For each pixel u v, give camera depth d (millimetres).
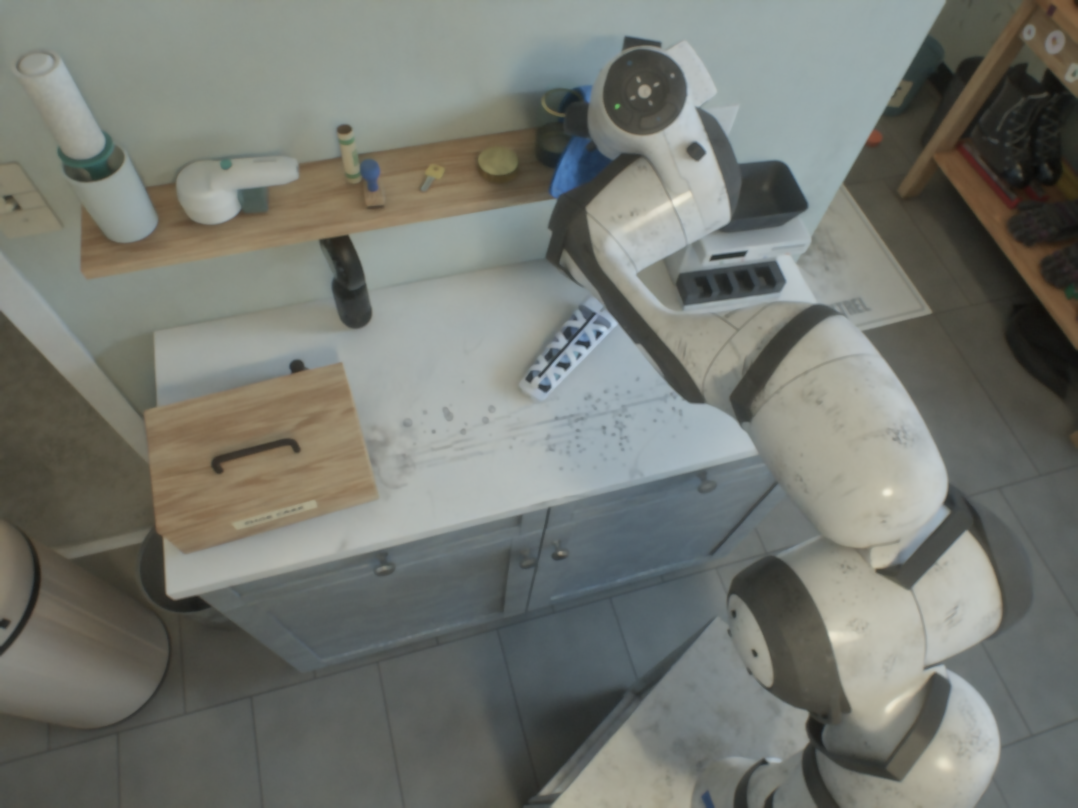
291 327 1182
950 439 2194
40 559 1273
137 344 1184
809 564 510
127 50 777
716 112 1091
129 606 1611
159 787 1631
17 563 1190
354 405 1037
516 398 1142
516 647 1827
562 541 1334
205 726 1698
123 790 1624
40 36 740
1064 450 2199
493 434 1109
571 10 885
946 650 496
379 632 1565
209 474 937
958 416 2236
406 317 1205
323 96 892
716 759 1040
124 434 1371
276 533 1014
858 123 1209
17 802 1599
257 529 986
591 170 972
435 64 897
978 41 2771
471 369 1163
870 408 473
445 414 1121
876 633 481
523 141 1008
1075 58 1962
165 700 1720
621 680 1803
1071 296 2189
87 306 1081
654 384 1169
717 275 1239
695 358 560
